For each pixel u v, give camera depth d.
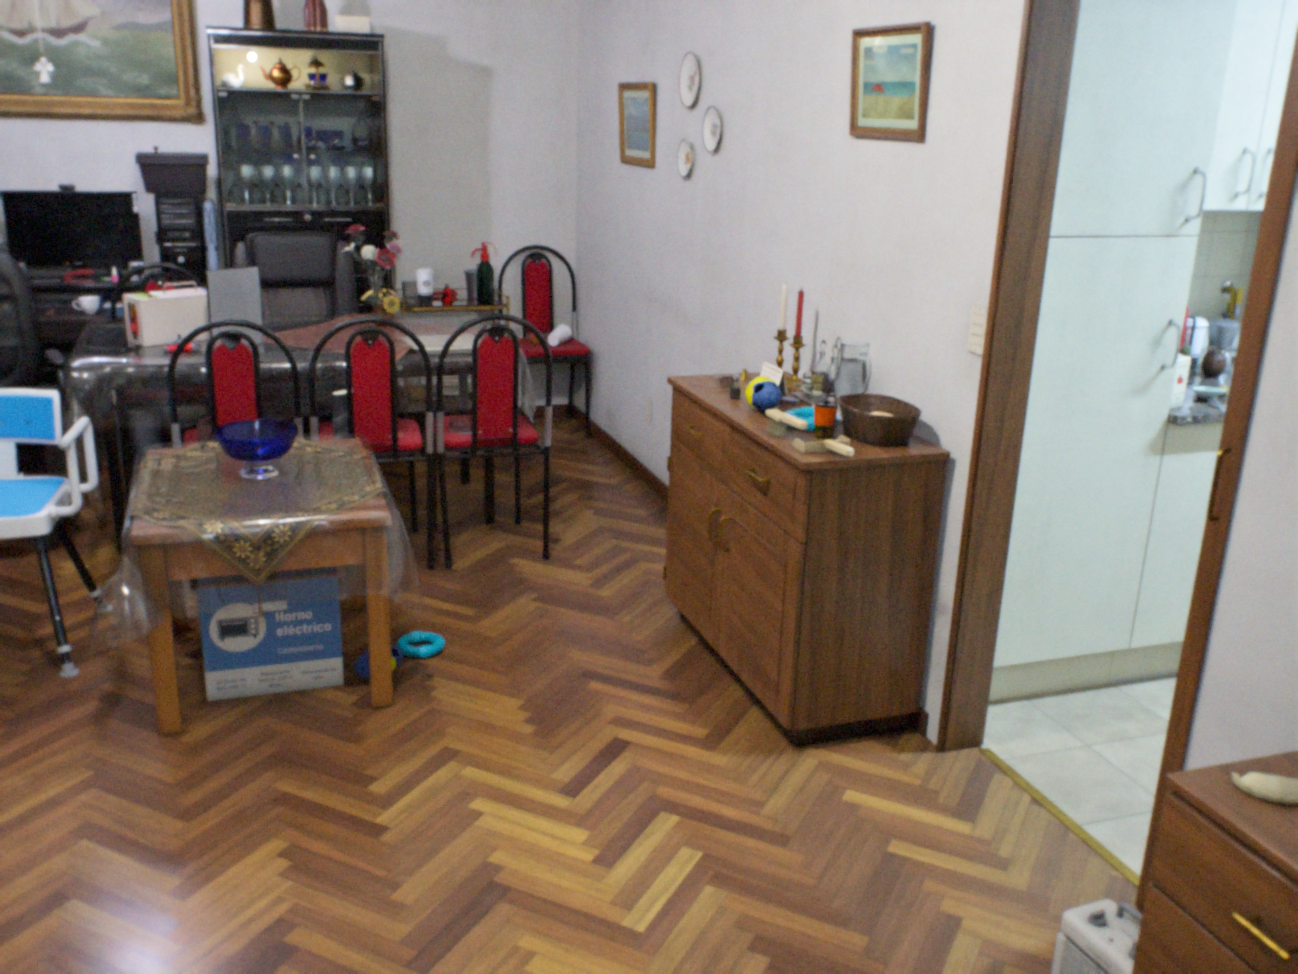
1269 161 3.592
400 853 2.815
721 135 4.511
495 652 3.859
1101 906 2.296
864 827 2.974
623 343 5.844
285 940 2.513
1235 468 2.264
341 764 3.183
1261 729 2.265
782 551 3.213
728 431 3.511
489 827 2.927
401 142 6.074
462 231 6.307
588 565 4.612
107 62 5.536
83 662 3.705
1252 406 2.227
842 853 2.867
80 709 3.424
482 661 3.794
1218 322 3.990
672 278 5.126
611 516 5.171
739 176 4.380
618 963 2.476
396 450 4.378
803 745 3.347
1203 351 4.162
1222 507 2.301
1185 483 3.540
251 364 4.098
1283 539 2.185
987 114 2.936
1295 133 2.084
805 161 3.874
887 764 3.266
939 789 3.152
